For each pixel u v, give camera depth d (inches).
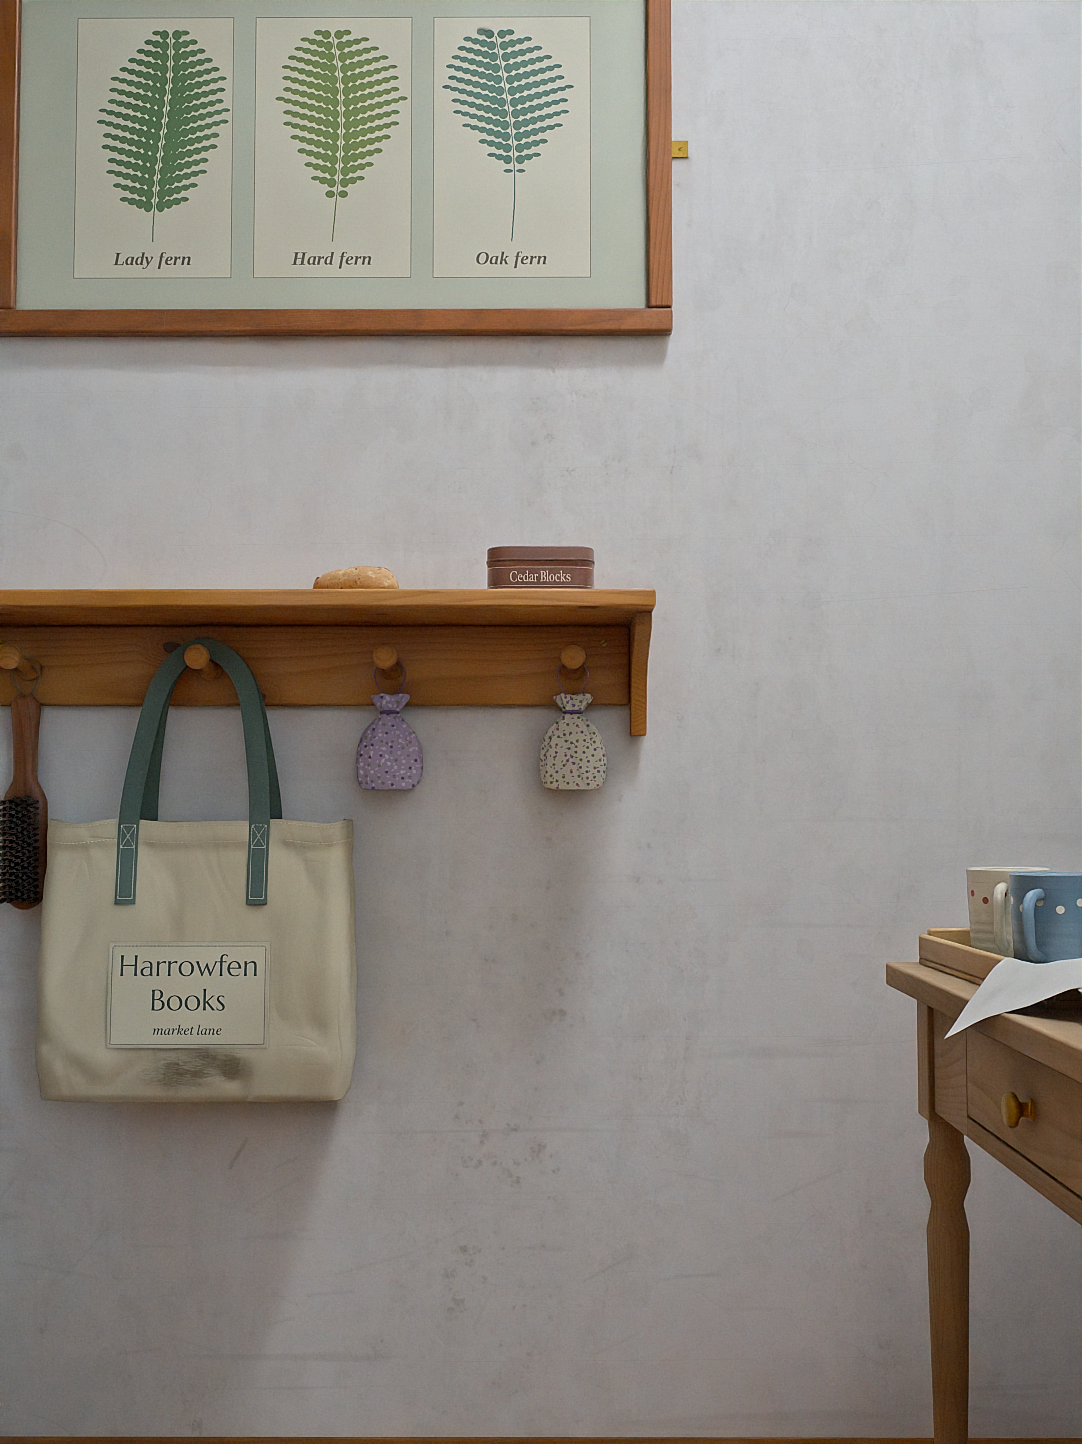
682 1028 70.58
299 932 66.71
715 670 71.50
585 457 72.09
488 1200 70.19
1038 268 72.49
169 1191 70.27
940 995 55.57
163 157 72.56
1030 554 71.74
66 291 72.22
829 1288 69.90
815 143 72.88
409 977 70.77
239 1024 66.24
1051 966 48.95
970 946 63.82
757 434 72.11
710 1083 70.44
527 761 71.30
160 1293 70.02
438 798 71.22
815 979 70.68
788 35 73.18
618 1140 70.31
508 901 70.94
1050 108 72.92
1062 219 72.62
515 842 71.09
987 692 71.39
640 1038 70.57
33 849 69.10
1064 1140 45.84
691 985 70.69
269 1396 69.74
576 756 69.25
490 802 71.20
